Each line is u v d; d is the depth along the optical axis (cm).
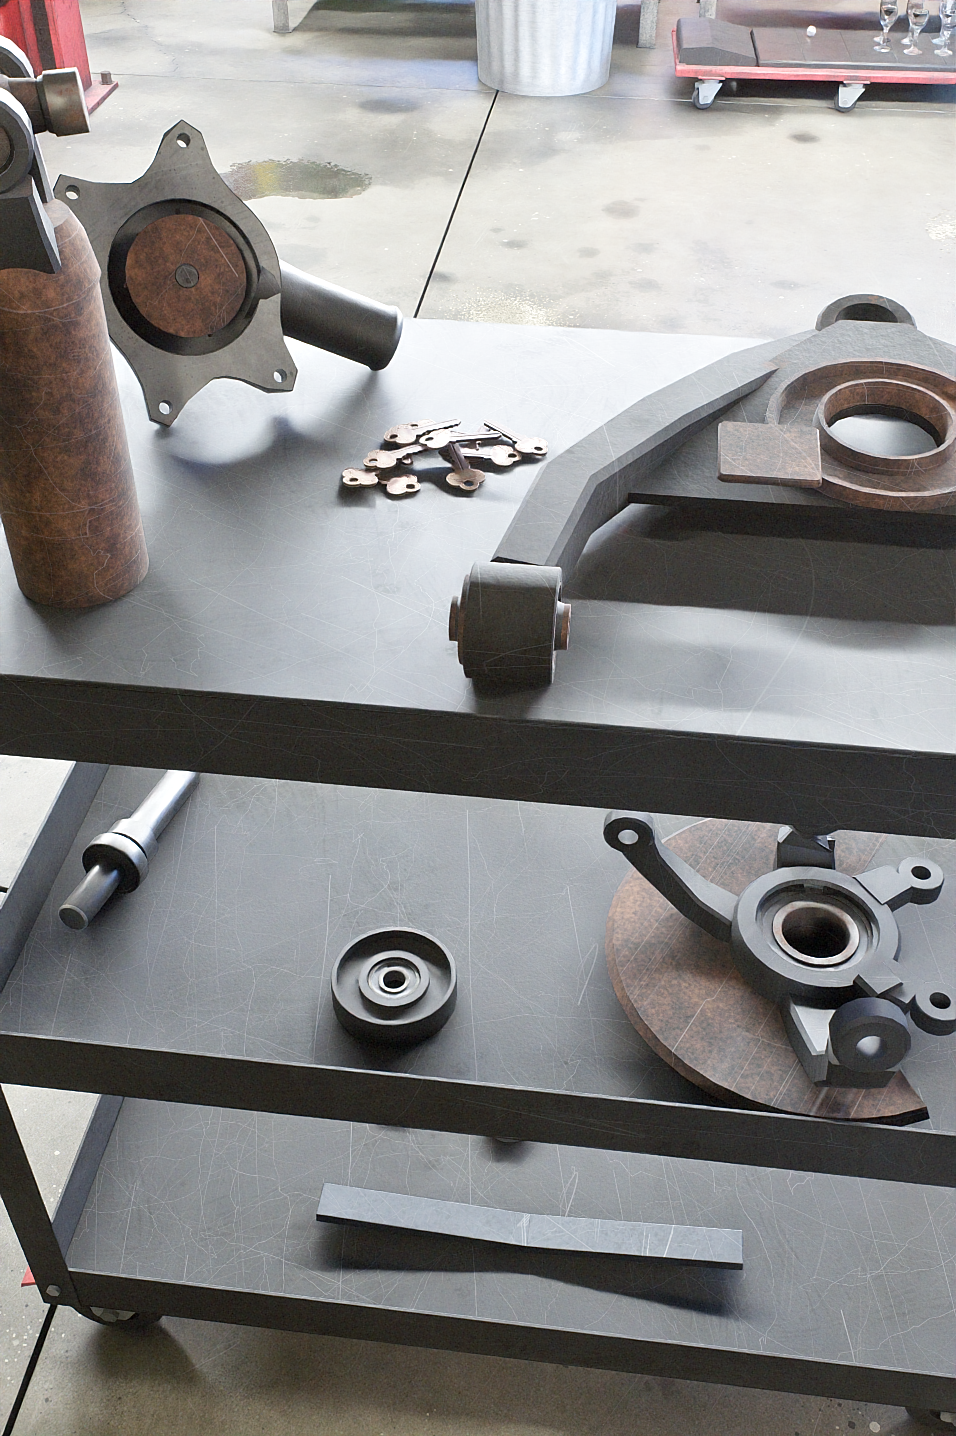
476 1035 105.3
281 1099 99.3
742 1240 125.5
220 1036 105.0
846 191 357.3
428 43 450.8
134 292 92.5
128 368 102.9
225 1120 137.3
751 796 75.5
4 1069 101.0
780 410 90.9
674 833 117.2
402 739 75.8
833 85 421.5
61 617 80.2
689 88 418.5
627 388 101.1
